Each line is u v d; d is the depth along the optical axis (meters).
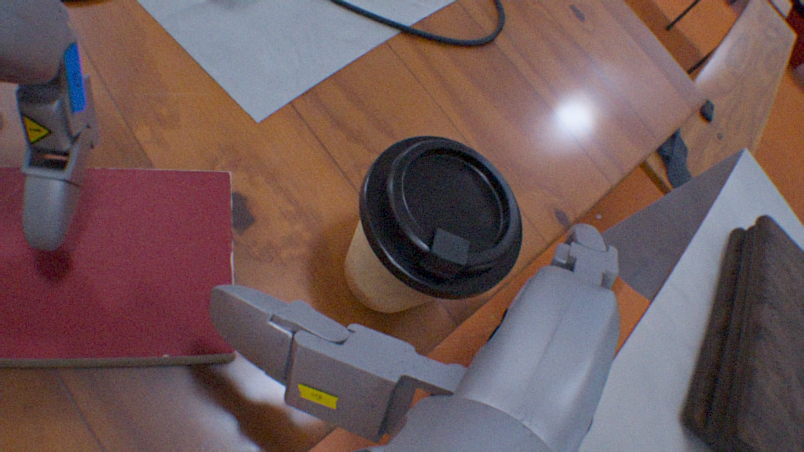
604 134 0.492
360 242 0.277
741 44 1.443
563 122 0.475
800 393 0.370
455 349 1.181
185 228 0.278
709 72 1.255
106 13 0.340
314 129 0.368
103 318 0.243
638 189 1.662
